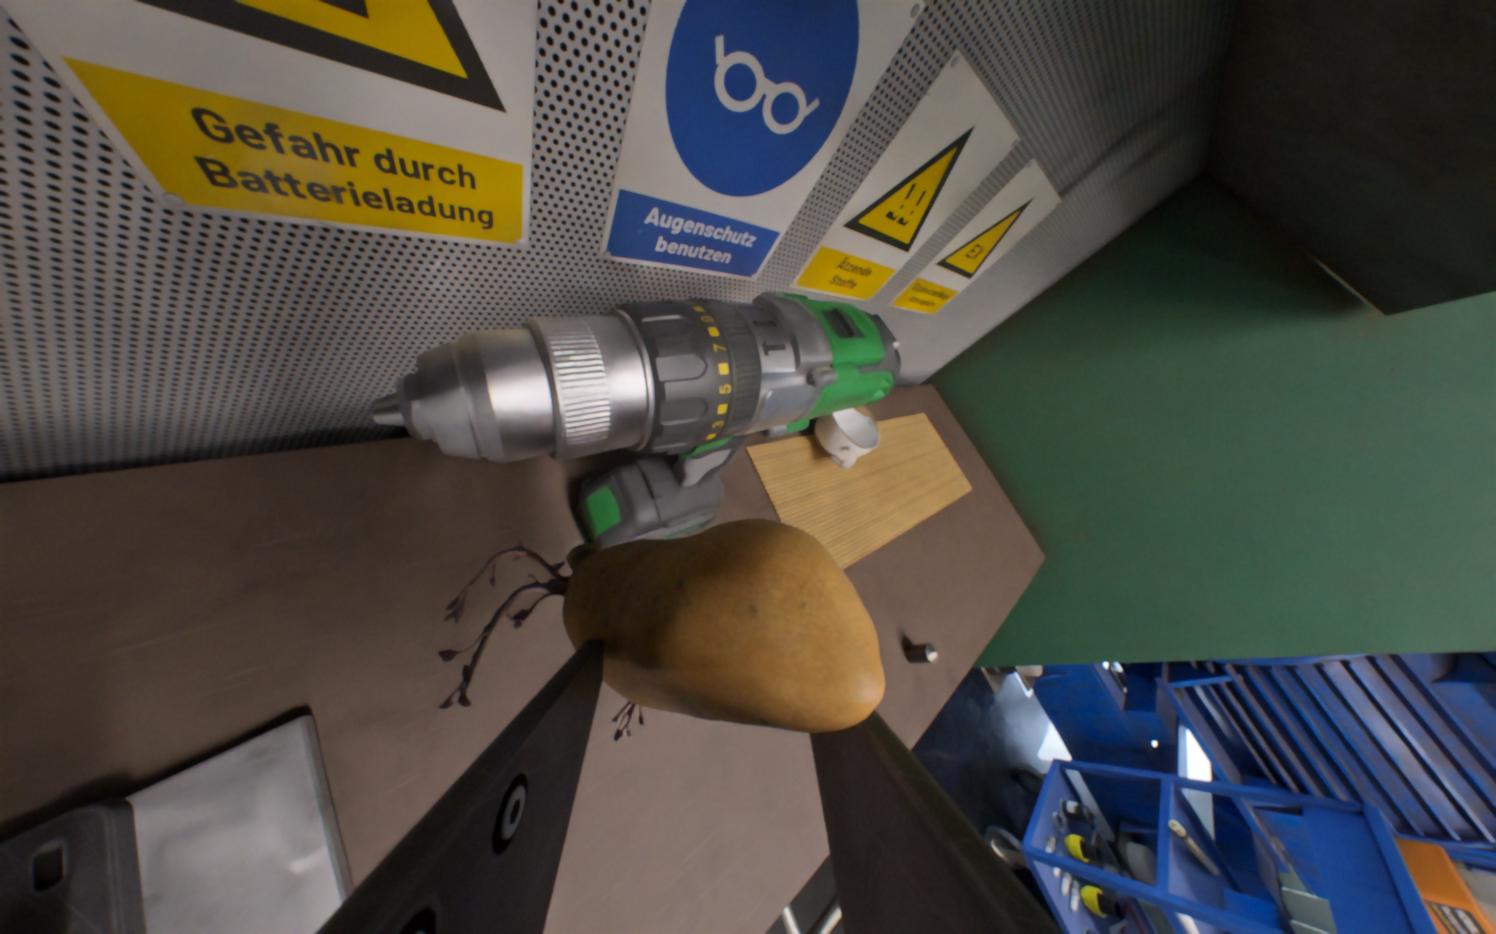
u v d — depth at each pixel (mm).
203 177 112
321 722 165
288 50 97
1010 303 563
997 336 642
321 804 147
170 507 173
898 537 451
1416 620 342
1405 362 327
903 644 371
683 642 59
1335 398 365
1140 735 1203
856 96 182
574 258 206
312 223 137
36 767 121
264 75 99
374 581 202
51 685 131
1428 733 860
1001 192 301
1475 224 192
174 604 159
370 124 120
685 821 215
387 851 155
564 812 60
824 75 167
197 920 118
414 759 175
